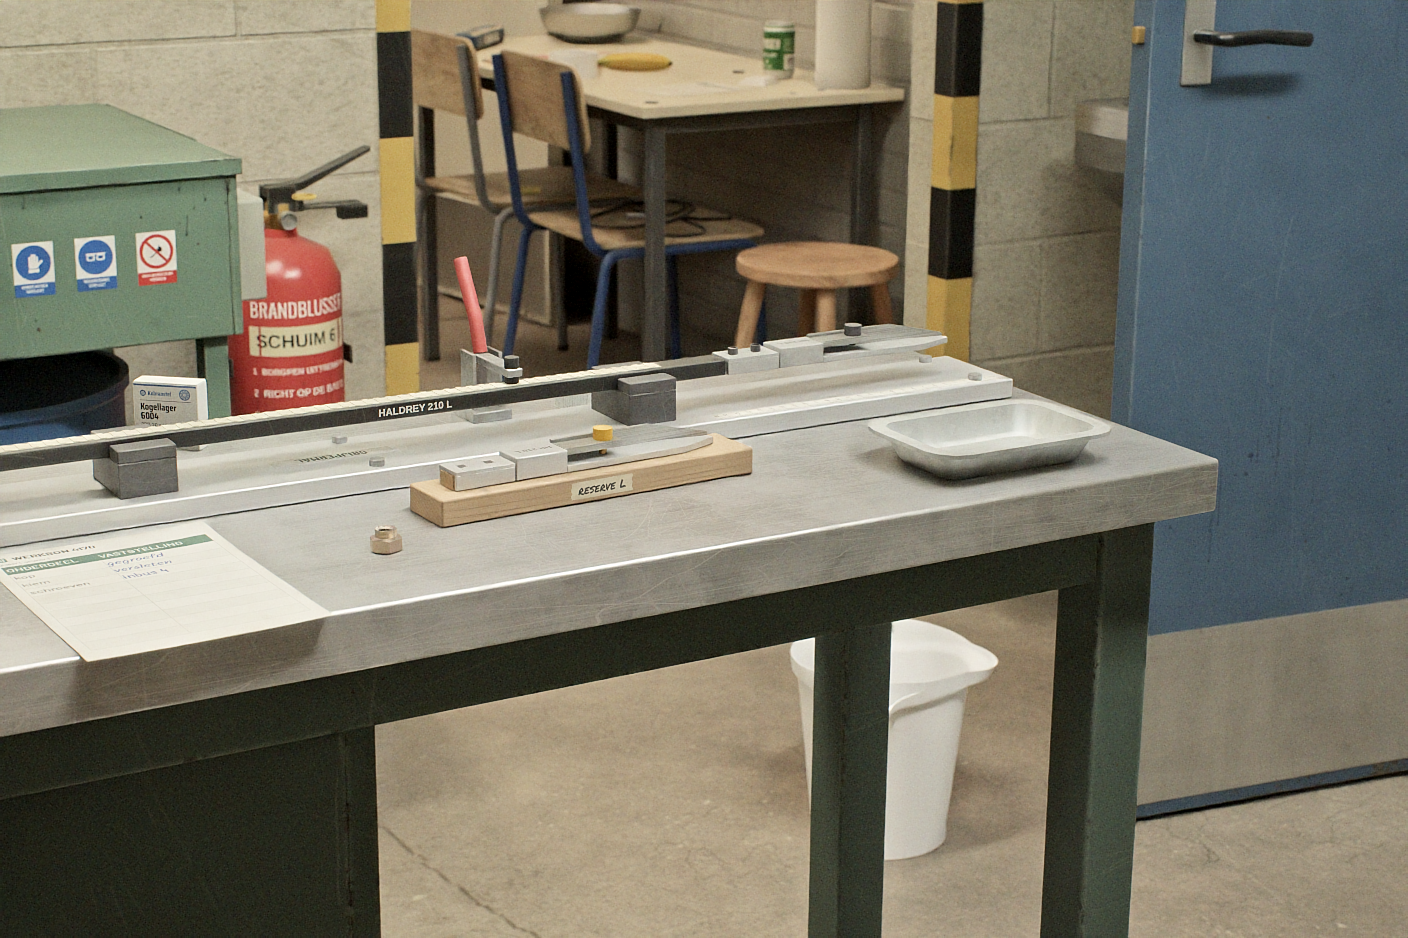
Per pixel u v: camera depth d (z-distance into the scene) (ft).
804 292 15.656
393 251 11.414
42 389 9.657
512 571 4.943
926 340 6.317
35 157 9.025
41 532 5.091
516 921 9.745
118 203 8.893
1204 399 10.228
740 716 11.869
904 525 5.357
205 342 9.249
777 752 11.440
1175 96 9.783
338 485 5.414
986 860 10.329
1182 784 10.722
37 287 8.815
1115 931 6.131
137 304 9.024
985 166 13.070
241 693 4.745
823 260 15.116
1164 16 9.666
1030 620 13.243
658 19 18.759
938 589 5.581
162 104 10.688
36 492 5.264
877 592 5.491
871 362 6.704
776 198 17.620
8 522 5.056
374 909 5.195
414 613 4.785
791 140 17.340
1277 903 9.959
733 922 9.755
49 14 10.341
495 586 4.866
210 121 10.819
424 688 4.952
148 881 4.906
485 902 9.905
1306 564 10.670
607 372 5.846
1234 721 10.742
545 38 18.736
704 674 12.412
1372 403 10.576
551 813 10.752
